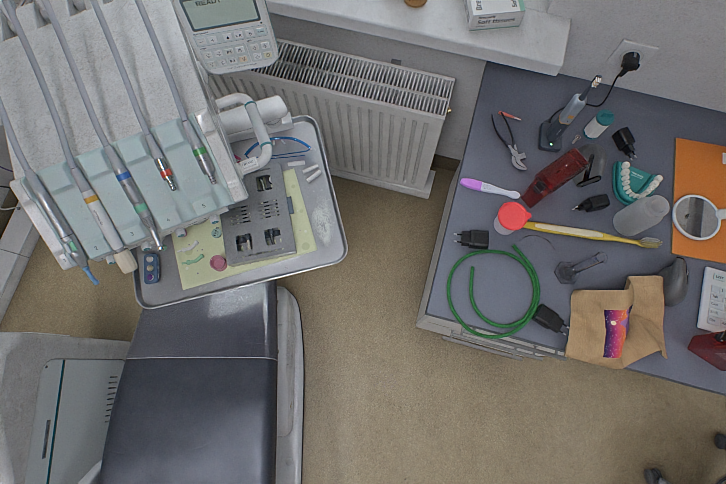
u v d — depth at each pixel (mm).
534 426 1699
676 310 1056
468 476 1662
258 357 1376
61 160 765
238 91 1449
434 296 1076
